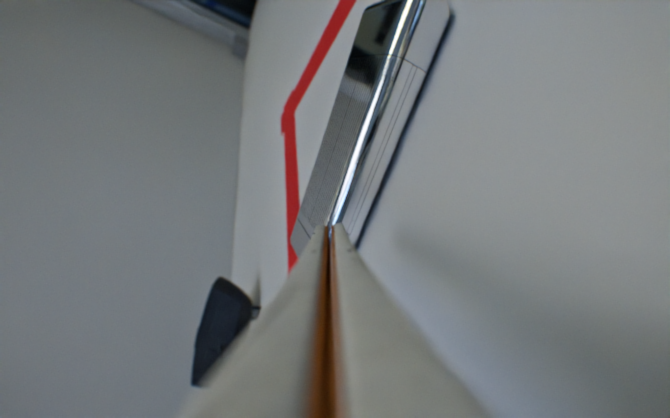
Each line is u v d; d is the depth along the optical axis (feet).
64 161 1.380
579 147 0.248
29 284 1.131
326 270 0.219
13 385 1.000
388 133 0.428
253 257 1.192
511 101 0.307
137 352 1.218
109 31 1.830
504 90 0.316
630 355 0.203
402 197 0.438
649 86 0.214
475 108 0.346
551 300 0.250
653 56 0.215
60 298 1.162
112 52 1.777
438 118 0.396
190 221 1.582
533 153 0.280
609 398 0.209
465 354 0.312
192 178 1.699
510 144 0.302
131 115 1.665
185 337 1.334
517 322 0.271
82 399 1.074
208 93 2.049
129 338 1.224
